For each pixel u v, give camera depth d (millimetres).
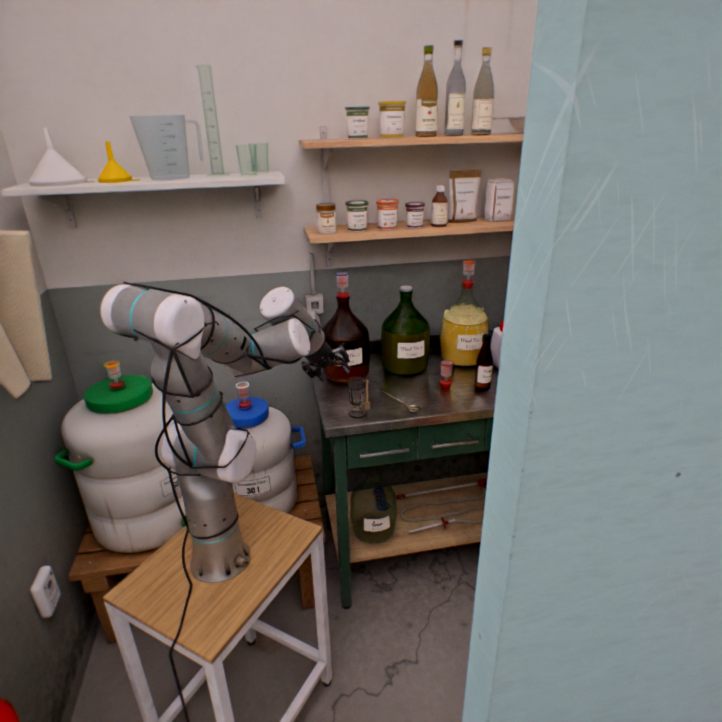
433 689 1786
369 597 2133
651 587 378
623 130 232
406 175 1945
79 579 1778
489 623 385
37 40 1575
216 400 1095
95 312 1943
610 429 306
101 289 1912
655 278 268
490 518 362
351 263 2047
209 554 1323
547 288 259
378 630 1995
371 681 1816
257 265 1982
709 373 302
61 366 1932
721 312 285
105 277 1897
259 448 1813
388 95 1819
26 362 1421
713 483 343
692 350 293
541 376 281
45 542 1668
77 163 1730
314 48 1718
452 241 2087
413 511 2271
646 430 312
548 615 369
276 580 1346
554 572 351
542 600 361
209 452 1149
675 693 447
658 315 278
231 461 1165
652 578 374
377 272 2083
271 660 1895
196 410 1062
